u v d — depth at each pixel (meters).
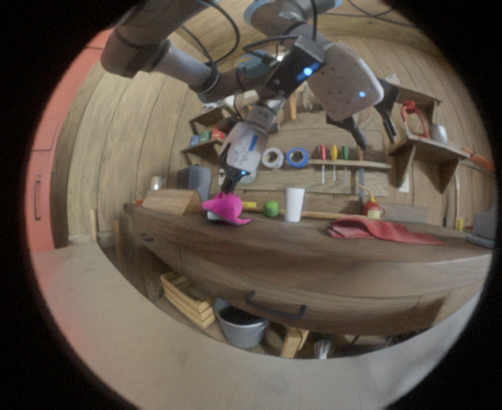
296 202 0.393
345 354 0.311
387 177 0.511
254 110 0.258
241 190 0.910
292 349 0.315
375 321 0.128
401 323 0.100
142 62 0.061
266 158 0.755
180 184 0.834
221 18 0.406
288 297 0.200
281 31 0.085
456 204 0.236
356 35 0.389
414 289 0.076
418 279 0.076
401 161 0.434
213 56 0.900
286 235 0.232
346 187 0.617
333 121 0.195
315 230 0.281
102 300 0.061
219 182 0.988
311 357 0.363
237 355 0.067
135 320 0.066
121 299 0.081
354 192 0.599
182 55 0.100
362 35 0.355
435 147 0.237
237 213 0.347
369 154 0.550
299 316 0.160
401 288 0.087
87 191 0.360
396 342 0.263
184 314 0.592
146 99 0.581
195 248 0.222
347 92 0.122
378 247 0.151
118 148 0.515
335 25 0.372
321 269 0.134
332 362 0.052
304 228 0.301
